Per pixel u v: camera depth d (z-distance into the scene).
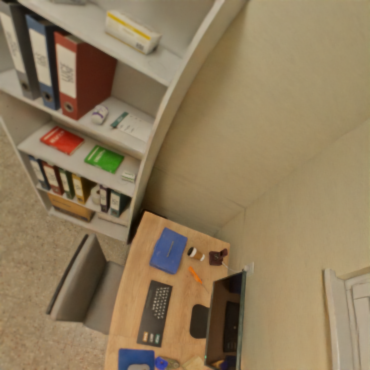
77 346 0.850
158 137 0.704
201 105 0.761
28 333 0.637
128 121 0.630
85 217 1.063
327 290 0.668
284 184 1.217
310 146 1.013
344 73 0.614
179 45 0.470
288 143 1.000
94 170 0.742
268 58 0.577
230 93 0.721
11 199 0.724
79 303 0.605
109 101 0.572
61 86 0.321
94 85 0.424
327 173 0.936
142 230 0.943
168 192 1.327
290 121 0.870
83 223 1.105
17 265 0.694
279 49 0.540
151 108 0.701
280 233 1.077
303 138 0.965
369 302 0.635
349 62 0.564
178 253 0.989
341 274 0.698
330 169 0.928
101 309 0.809
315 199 0.946
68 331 0.842
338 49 0.520
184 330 0.918
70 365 0.762
